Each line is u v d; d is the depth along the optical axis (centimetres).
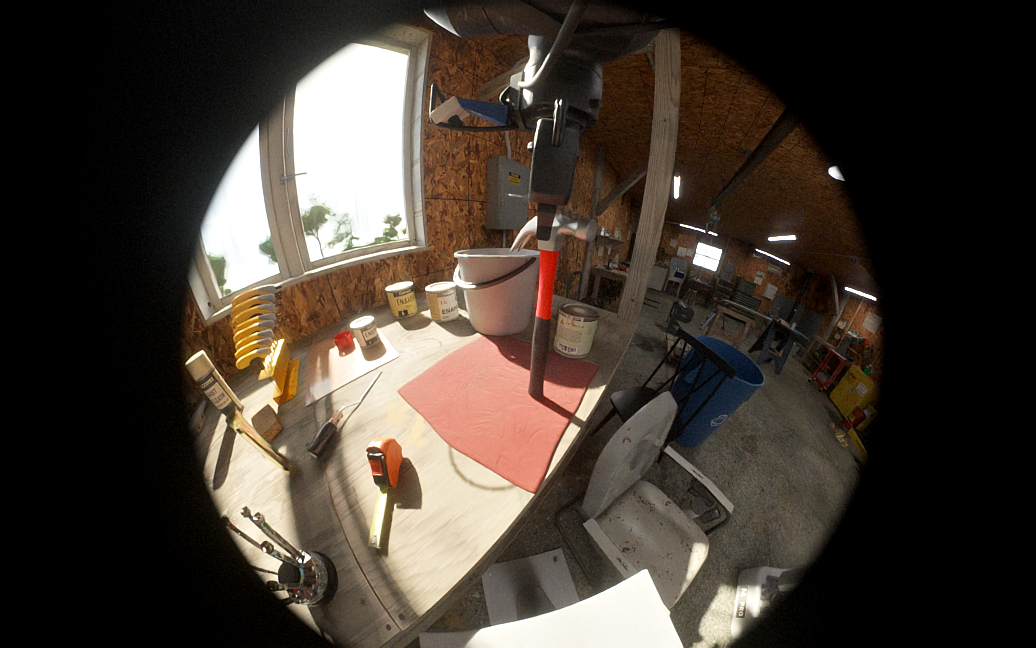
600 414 156.0
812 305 259.4
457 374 43.6
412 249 80.8
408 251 79.6
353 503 17.4
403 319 66.7
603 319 76.1
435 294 59.1
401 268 81.4
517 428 32.9
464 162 78.3
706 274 498.7
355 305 69.1
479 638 9.3
